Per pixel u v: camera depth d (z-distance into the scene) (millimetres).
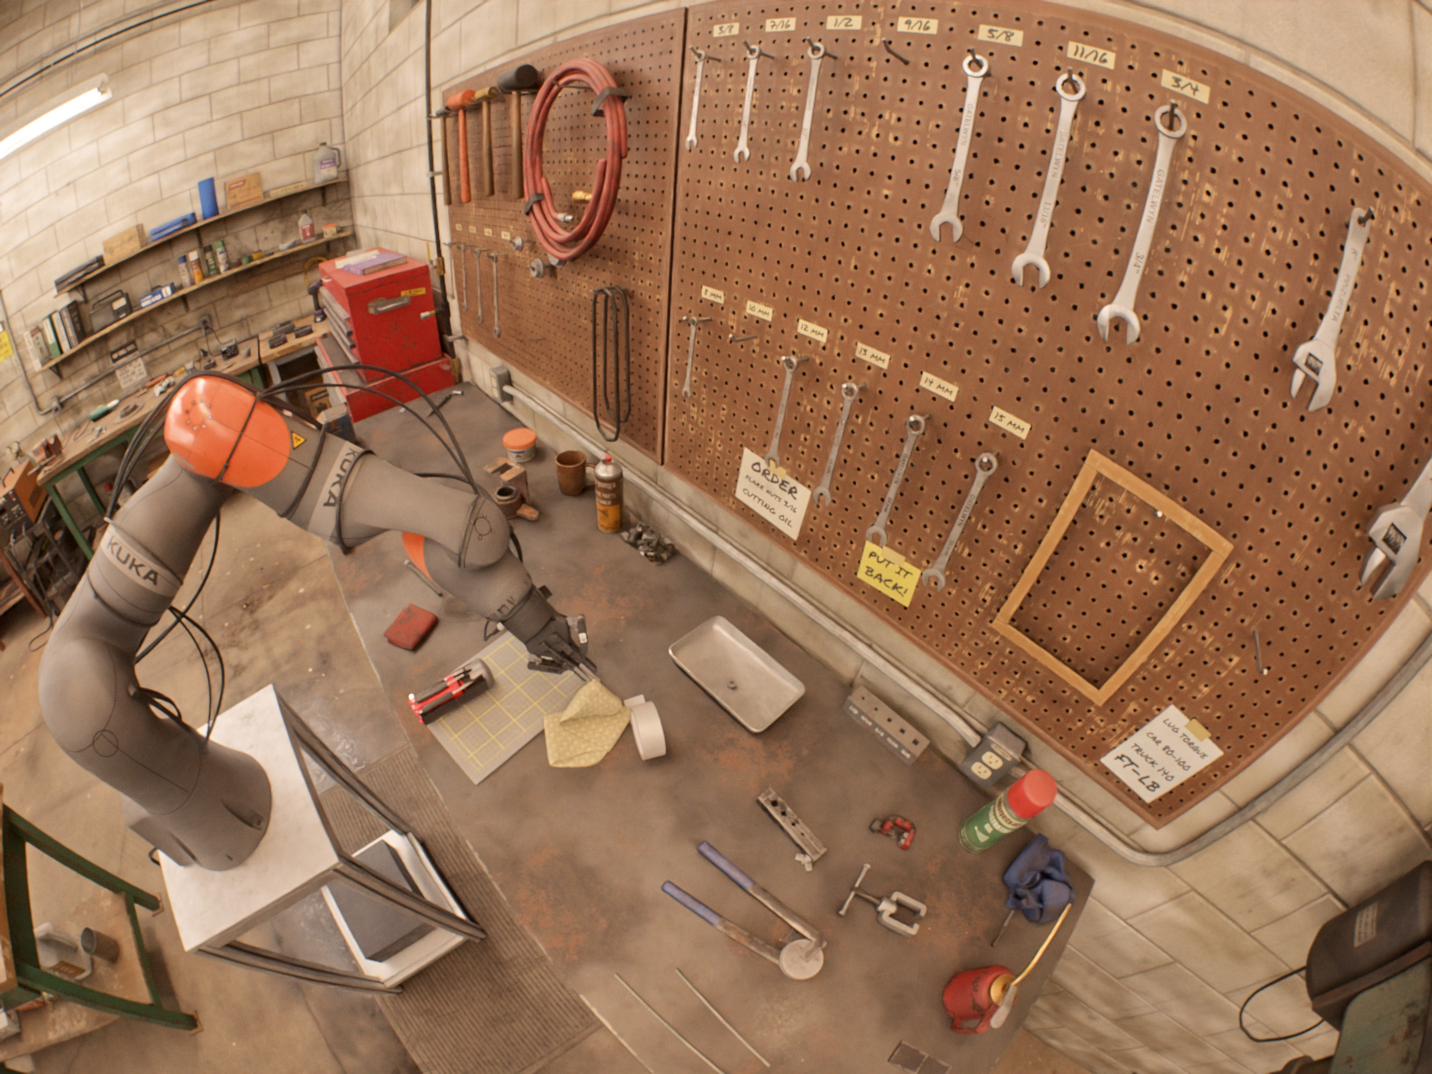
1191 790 463
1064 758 661
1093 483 484
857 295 618
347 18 1598
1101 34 232
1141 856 557
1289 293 225
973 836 693
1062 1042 840
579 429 1402
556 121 863
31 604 1657
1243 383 303
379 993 925
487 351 1676
